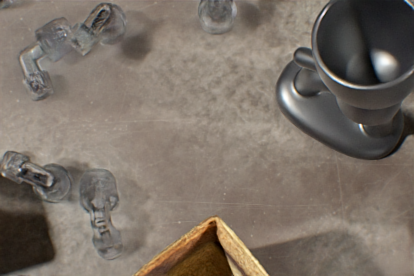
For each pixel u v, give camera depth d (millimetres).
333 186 781
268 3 819
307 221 775
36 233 774
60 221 777
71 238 773
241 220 776
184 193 781
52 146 791
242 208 778
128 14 818
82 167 787
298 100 779
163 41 811
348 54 663
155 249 771
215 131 793
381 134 761
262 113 796
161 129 794
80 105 799
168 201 780
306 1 819
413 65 570
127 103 799
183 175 785
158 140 792
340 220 775
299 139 791
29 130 795
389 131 770
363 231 772
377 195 779
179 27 814
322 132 776
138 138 792
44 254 770
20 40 813
